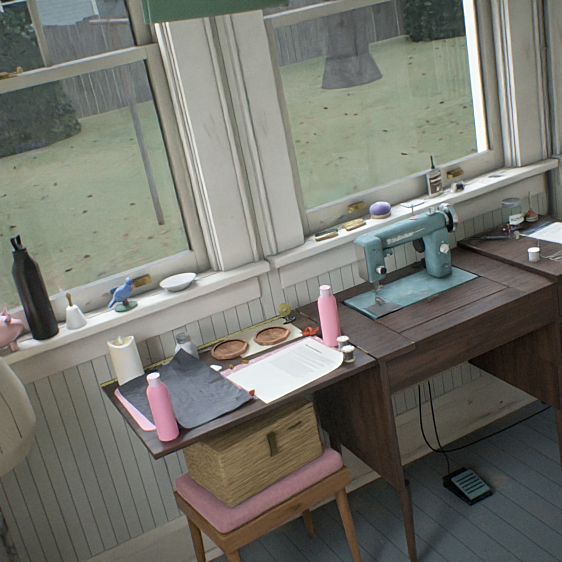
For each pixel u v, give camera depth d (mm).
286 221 2579
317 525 2824
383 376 2280
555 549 2522
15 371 2311
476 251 2783
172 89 2346
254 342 2464
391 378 2294
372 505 2869
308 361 2290
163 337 2510
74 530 2539
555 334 2548
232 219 2493
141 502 2622
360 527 2775
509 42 2801
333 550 2696
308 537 2776
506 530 2636
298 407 2321
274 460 2290
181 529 2696
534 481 2830
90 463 2506
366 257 2458
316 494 2356
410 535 2498
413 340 2296
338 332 2341
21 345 2288
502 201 2847
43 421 2404
